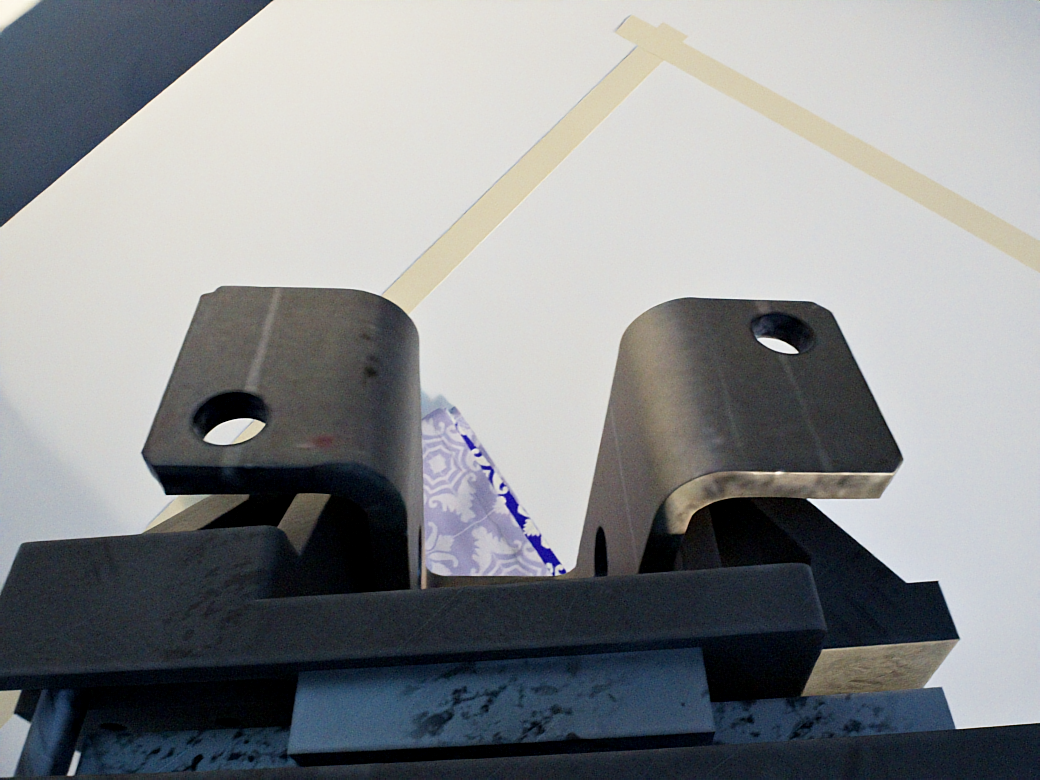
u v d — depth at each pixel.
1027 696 0.392
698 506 0.104
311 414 0.102
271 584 0.086
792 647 0.079
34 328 0.485
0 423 0.462
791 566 0.080
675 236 0.497
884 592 0.103
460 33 0.565
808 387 0.112
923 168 0.512
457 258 0.495
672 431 0.108
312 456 0.098
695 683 0.076
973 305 0.474
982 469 0.436
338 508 0.112
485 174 0.518
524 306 0.481
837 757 0.068
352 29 0.570
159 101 0.550
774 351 0.117
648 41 0.557
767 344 0.468
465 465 0.440
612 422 0.136
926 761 0.067
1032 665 0.397
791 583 0.079
